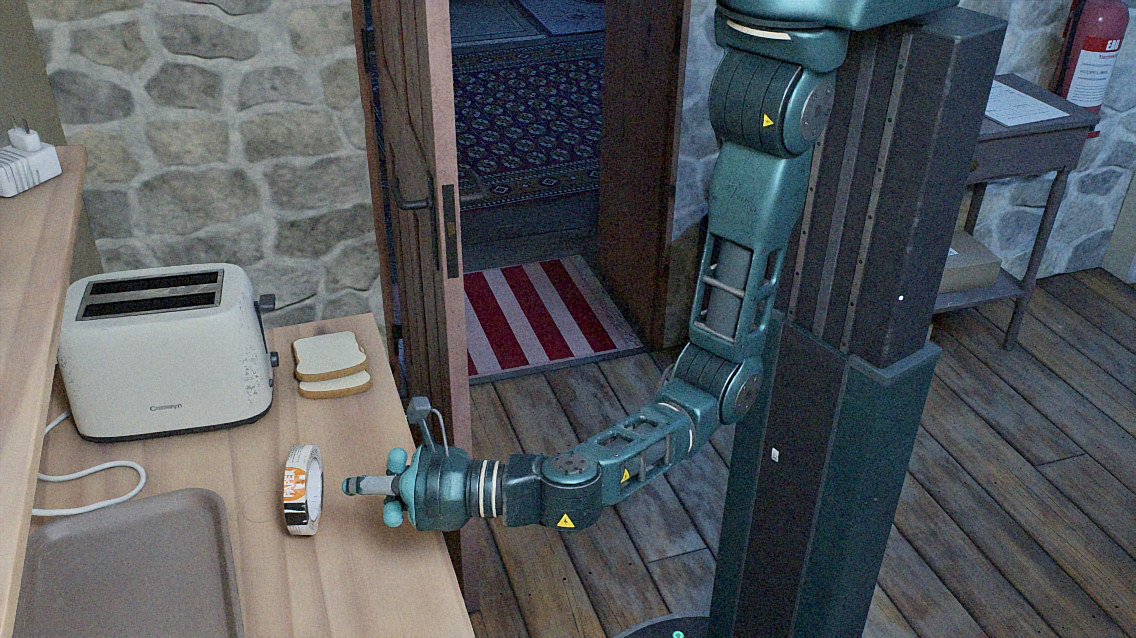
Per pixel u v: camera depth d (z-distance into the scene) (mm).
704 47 2580
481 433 2742
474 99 4812
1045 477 2621
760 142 999
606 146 3212
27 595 1145
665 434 1083
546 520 1008
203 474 1340
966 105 1058
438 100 1552
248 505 1291
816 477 1378
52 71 2120
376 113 4652
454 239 1693
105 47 2126
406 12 1705
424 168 1769
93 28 2100
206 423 1397
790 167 1023
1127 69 3083
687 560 2361
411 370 2640
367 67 2297
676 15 2544
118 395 1343
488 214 3829
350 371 1502
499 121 4584
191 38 2167
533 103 4777
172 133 2265
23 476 709
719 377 1134
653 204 2909
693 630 1883
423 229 1902
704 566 2345
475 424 2774
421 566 1207
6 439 743
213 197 2377
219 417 1397
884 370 1221
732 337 1123
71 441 1394
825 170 1192
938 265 1185
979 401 2882
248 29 2200
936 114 1043
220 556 1205
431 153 1637
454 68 5178
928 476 2612
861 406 1264
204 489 1284
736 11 942
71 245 1010
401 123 1995
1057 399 2893
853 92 1121
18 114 1787
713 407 1130
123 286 1396
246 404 1402
